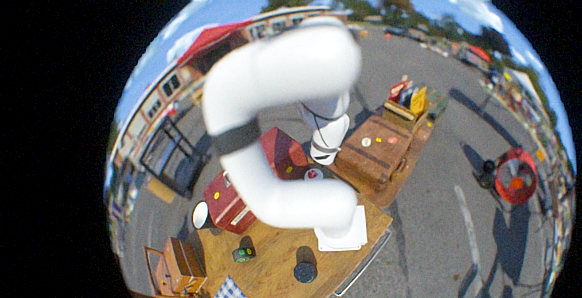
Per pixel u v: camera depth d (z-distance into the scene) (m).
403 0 10.179
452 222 1.152
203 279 0.341
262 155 0.195
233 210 0.368
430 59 4.111
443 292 0.860
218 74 0.077
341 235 0.329
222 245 0.434
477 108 2.218
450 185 1.333
